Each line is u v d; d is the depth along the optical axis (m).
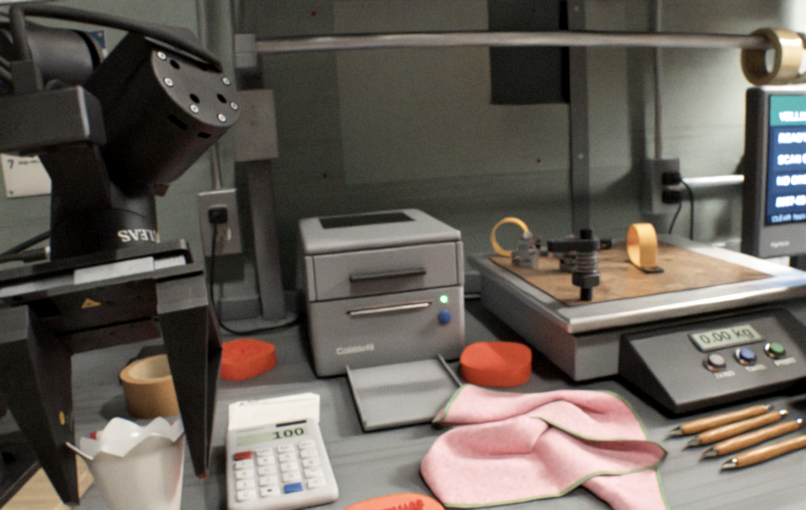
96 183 0.303
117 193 0.327
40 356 0.284
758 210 0.992
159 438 0.294
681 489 0.516
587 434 0.585
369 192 1.159
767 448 0.544
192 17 1.030
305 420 0.657
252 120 0.943
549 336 0.797
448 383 0.753
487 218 1.220
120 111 0.306
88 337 0.328
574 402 0.658
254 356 0.843
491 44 0.916
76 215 0.313
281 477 0.556
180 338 0.292
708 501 0.495
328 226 0.913
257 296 1.102
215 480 0.578
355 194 1.154
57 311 0.321
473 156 1.189
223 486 0.567
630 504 0.488
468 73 1.156
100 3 0.991
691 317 0.761
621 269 0.897
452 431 0.591
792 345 0.710
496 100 1.177
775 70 1.000
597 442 0.593
